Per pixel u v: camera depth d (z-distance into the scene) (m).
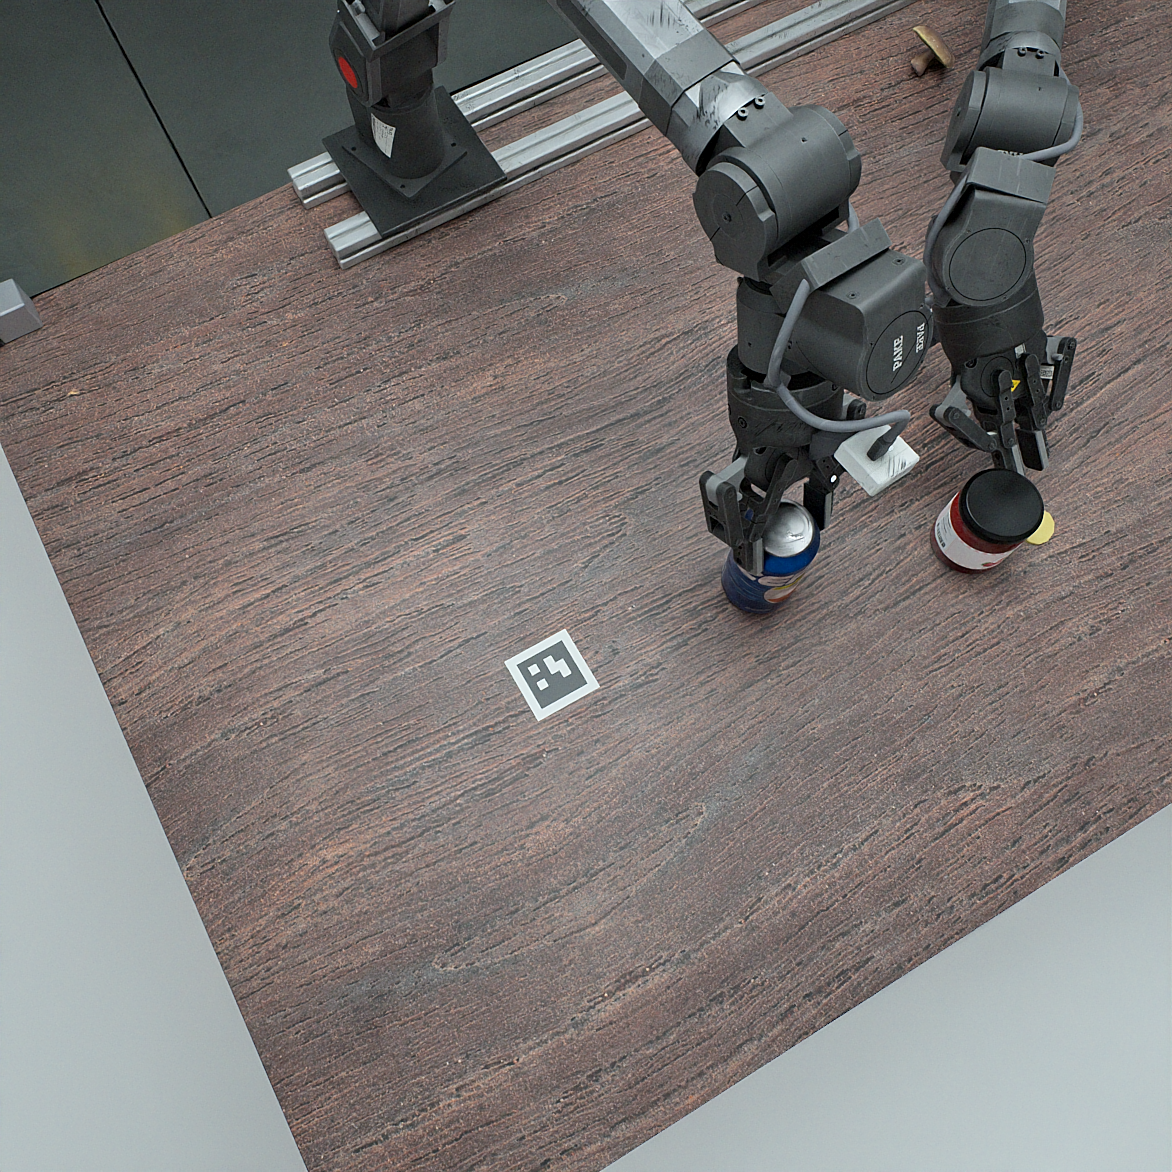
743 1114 0.611
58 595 0.825
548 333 0.917
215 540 0.854
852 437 0.586
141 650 0.821
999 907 0.736
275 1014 0.723
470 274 0.942
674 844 0.757
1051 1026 0.453
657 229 0.955
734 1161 0.532
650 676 0.803
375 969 0.732
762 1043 0.708
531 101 1.001
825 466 0.676
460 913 0.744
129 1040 0.547
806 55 1.025
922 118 0.993
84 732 0.721
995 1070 0.441
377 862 0.758
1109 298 0.915
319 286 0.942
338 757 0.787
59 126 1.595
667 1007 0.718
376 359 0.912
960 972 0.637
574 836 0.761
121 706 0.805
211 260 0.955
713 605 0.822
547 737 0.788
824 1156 0.461
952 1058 0.489
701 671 0.803
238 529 0.857
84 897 0.585
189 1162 0.539
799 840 0.756
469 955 0.733
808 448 0.655
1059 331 0.904
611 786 0.773
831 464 0.679
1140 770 0.767
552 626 0.820
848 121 0.994
